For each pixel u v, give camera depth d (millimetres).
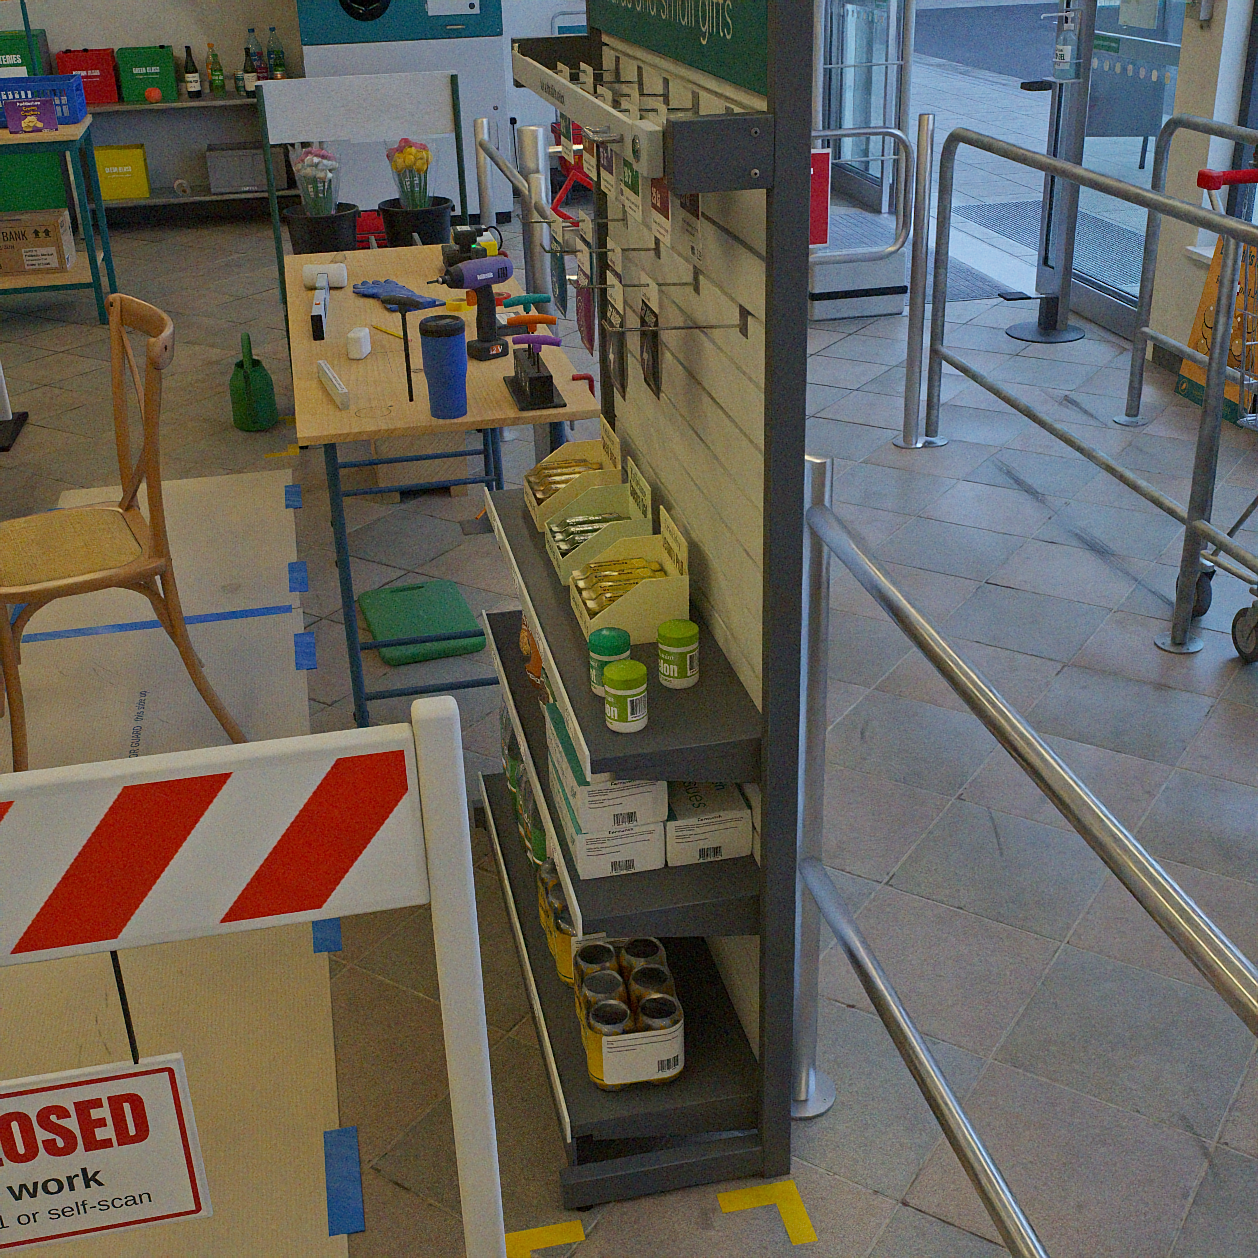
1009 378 5518
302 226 4796
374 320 3480
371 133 4700
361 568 4144
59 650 3738
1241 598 3819
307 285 3749
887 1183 2149
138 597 4006
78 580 2989
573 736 1929
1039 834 2913
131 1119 1446
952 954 2598
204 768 1303
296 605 3934
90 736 3351
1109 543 4151
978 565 4045
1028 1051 2380
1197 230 5271
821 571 1922
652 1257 2045
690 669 1997
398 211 4828
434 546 4267
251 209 8728
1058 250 5917
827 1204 2118
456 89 4679
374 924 2720
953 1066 2356
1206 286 5162
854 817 2983
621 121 1669
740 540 1944
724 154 1554
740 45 1634
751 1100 2136
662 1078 2134
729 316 1871
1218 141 5143
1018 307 6404
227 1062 2405
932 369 4812
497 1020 2480
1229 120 5120
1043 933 2642
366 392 2985
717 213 1869
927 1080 1713
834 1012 2475
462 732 3329
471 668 3597
